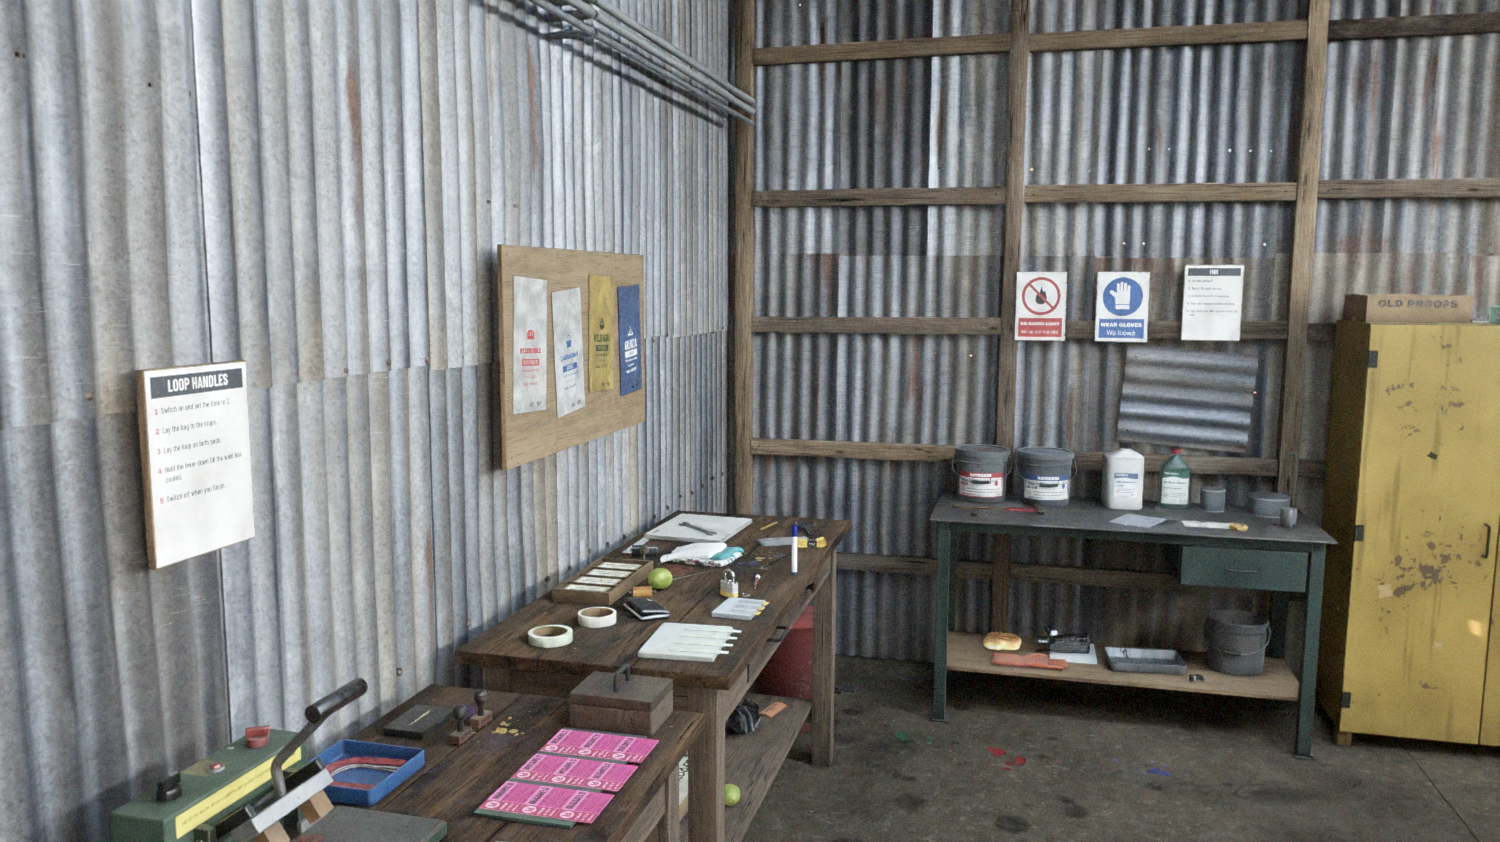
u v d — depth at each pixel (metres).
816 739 3.846
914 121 4.650
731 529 3.620
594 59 3.341
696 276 4.385
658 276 3.948
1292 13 4.237
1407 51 4.169
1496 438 3.771
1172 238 4.450
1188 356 4.468
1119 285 4.451
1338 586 4.096
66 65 1.515
